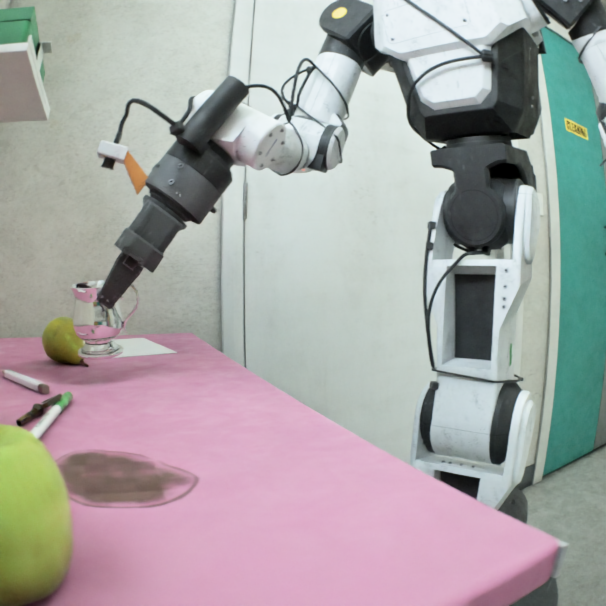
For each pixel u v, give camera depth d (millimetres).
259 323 1160
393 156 1312
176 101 1030
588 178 1791
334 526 218
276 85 1143
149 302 1035
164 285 1049
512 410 657
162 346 802
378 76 1279
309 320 1219
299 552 192
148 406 427
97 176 961
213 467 291
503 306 645
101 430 345
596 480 1622
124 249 453
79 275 958
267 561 183
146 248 466
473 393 678
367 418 1314
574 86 1758
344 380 1274
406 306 1353
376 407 1326
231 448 329
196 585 160
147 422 377
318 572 175
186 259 1070
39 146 888
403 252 1340
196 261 1081
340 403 1272
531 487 1671
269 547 196
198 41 1038
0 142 840
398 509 234
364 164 1270
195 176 491
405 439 1381
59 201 924
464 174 688
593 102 1838
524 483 1669
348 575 173
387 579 168
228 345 1111
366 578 170
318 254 1222
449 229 752
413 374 1378
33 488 126
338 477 281
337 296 1252
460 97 630
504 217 669
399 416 1364
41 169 897
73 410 390
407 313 1356
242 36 1074
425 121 692
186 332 1078
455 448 697
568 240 1714
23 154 872
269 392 502
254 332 1155
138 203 1010
